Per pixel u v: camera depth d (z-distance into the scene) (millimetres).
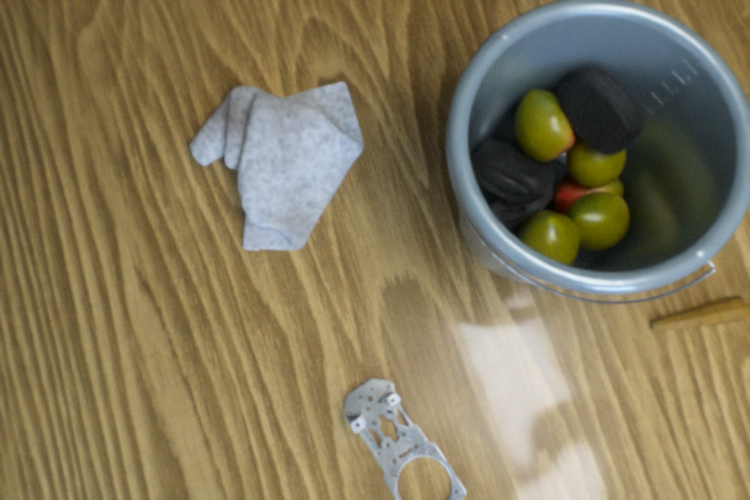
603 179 736
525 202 750
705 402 805
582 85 667
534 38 624
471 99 590
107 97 875
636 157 760
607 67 684
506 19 894
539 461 793
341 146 844
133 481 789
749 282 831
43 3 899
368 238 841
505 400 805
